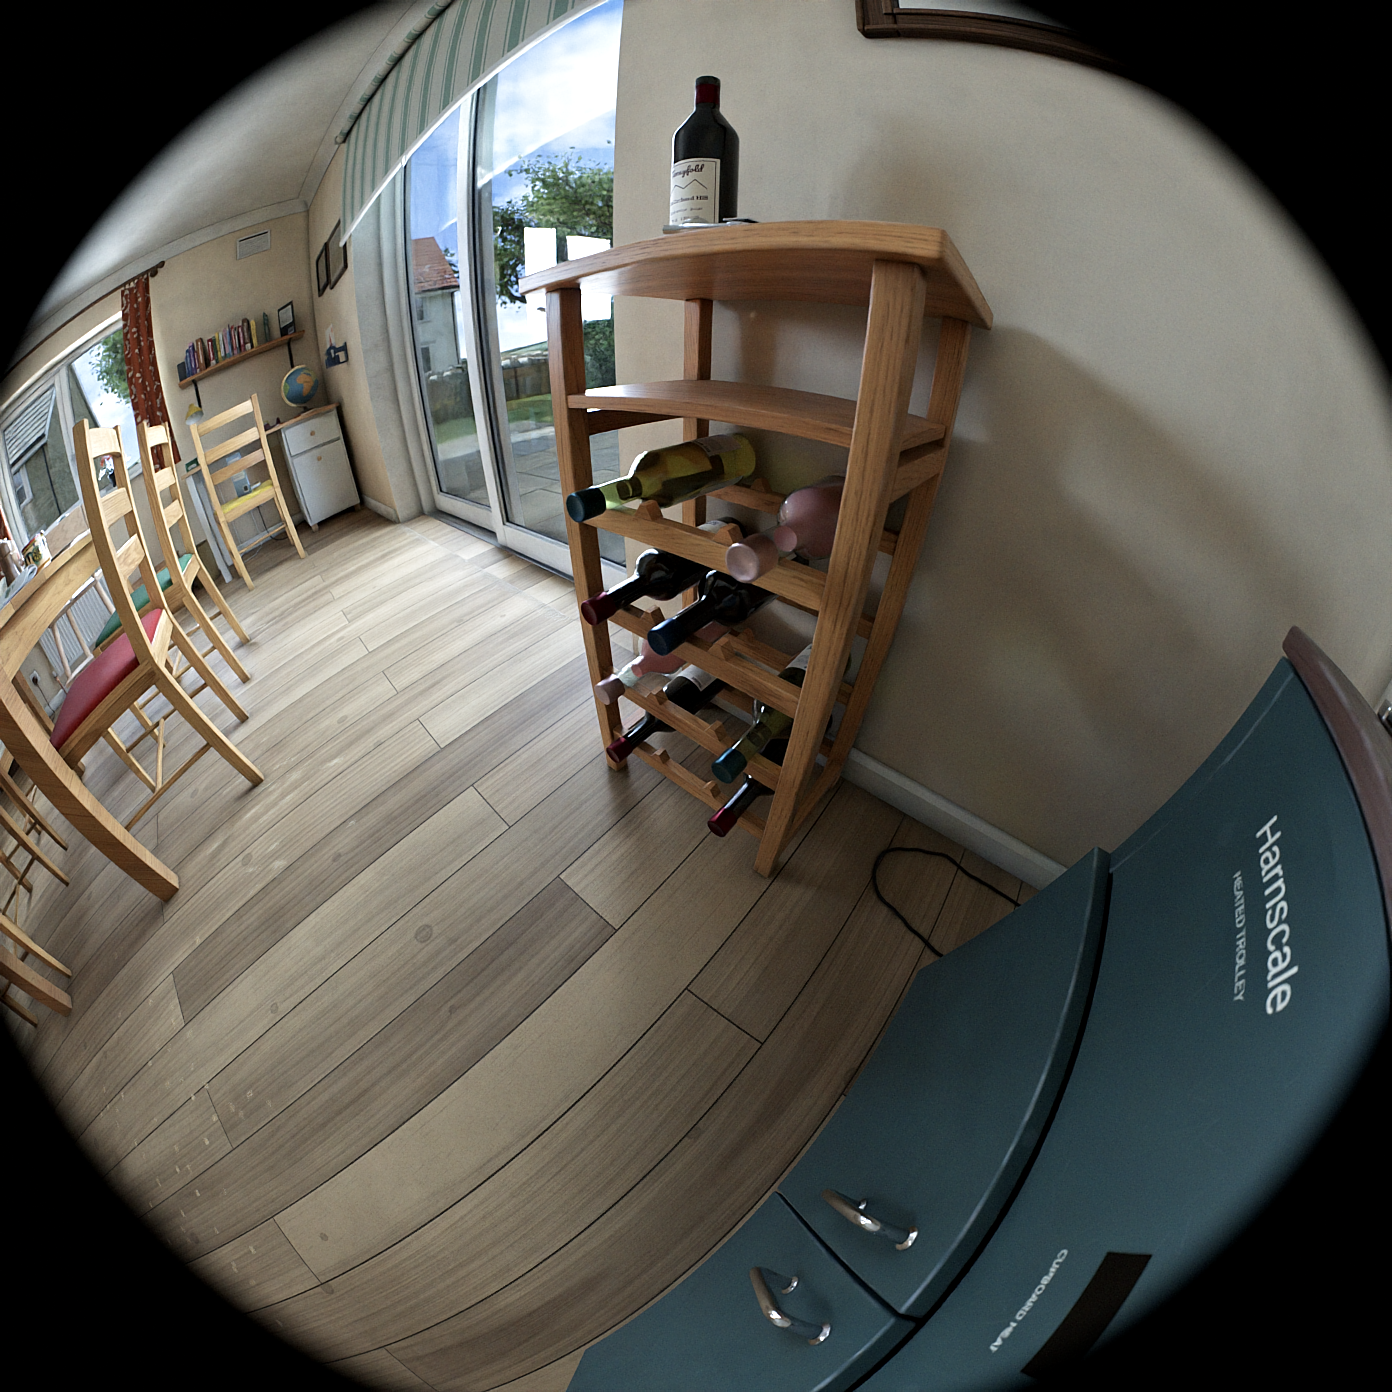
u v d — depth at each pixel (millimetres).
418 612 1277
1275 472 151
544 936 614
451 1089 417
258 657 1117
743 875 706
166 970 364
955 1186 123
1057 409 322
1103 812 510
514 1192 318
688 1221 311
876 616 578
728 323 503
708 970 589
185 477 1132
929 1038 319
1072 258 198
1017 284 262
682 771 713
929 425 353
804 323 445
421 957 560
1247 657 265
